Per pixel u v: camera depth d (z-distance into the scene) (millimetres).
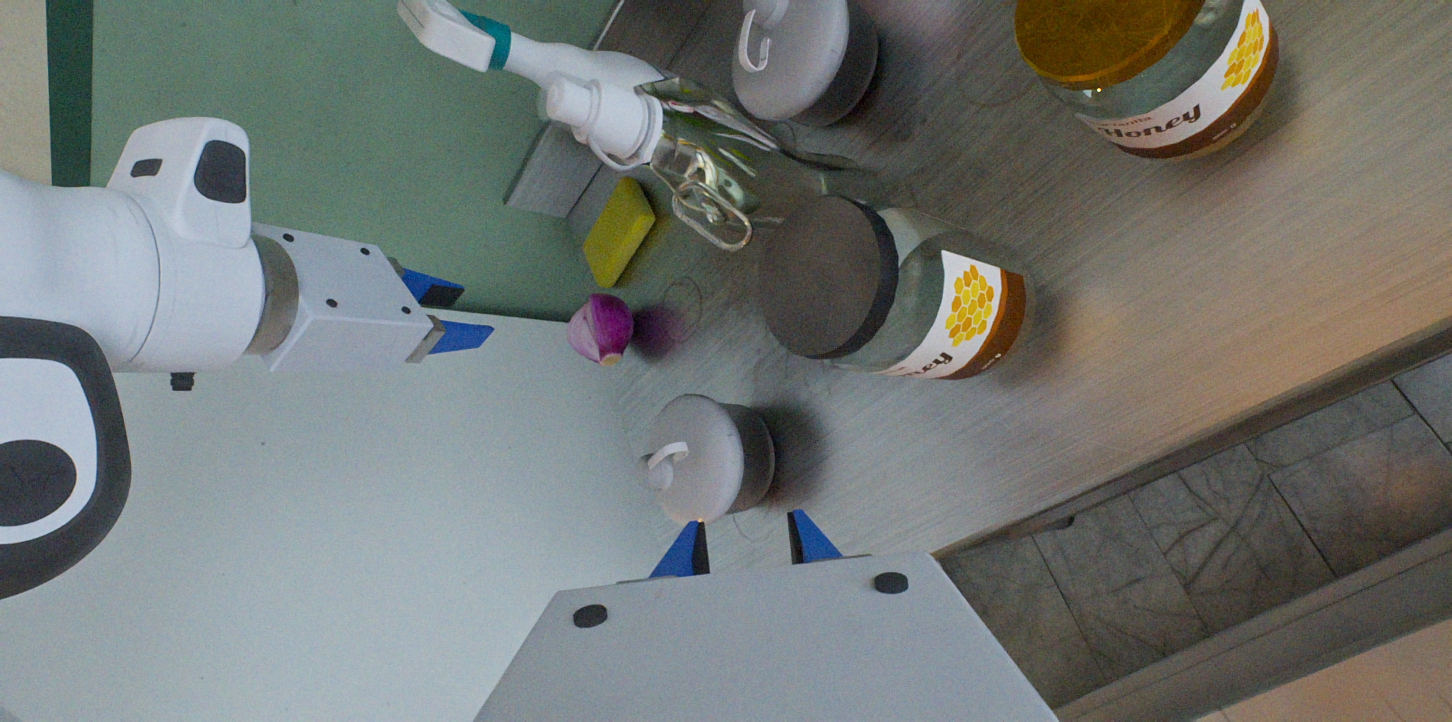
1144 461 365
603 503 896
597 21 653
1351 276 305
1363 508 876
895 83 494
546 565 802
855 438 504
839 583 127
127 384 643
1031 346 411
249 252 348
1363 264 302
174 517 612
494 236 862
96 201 302
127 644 550
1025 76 422
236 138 347
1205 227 348
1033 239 413
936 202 464
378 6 576
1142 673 929
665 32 671
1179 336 354
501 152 751
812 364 539
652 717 91
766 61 480
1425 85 291
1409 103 294
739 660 104
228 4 539
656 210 710
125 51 544
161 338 317
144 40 541
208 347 339
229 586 610
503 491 819
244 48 571
